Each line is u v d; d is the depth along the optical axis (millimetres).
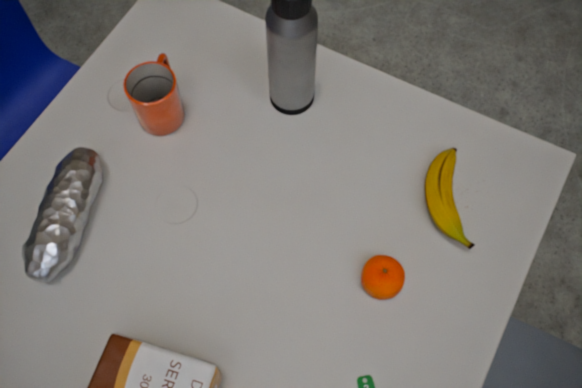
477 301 869
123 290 883
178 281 887
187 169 966
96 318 866
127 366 766
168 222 927
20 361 843
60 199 886
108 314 868
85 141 990
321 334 852
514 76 1929
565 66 1942
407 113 1004
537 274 1654
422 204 934
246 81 1036
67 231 871
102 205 941
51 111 1015
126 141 989
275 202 939
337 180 954
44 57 1389
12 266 901
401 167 962
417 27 2018
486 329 852
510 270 888
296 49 855
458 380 824
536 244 904
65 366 839
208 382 758
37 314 870
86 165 912
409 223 921
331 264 895
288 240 912
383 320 859
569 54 1961
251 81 1036
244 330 855
